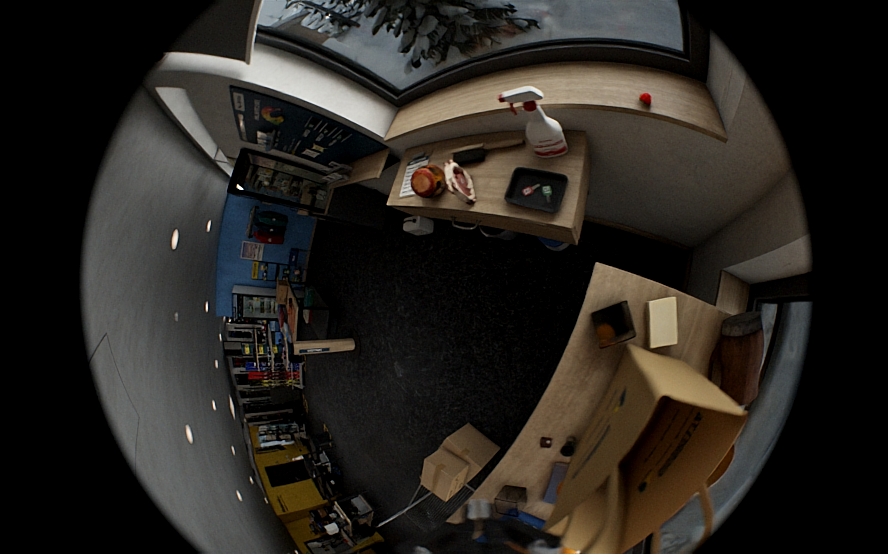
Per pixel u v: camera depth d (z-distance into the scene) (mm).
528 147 552
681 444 120
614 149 437
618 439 163
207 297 2287
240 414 4813
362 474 2683
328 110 625
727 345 134
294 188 1587
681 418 161
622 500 163
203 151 881
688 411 150
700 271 513
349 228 3168
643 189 529
